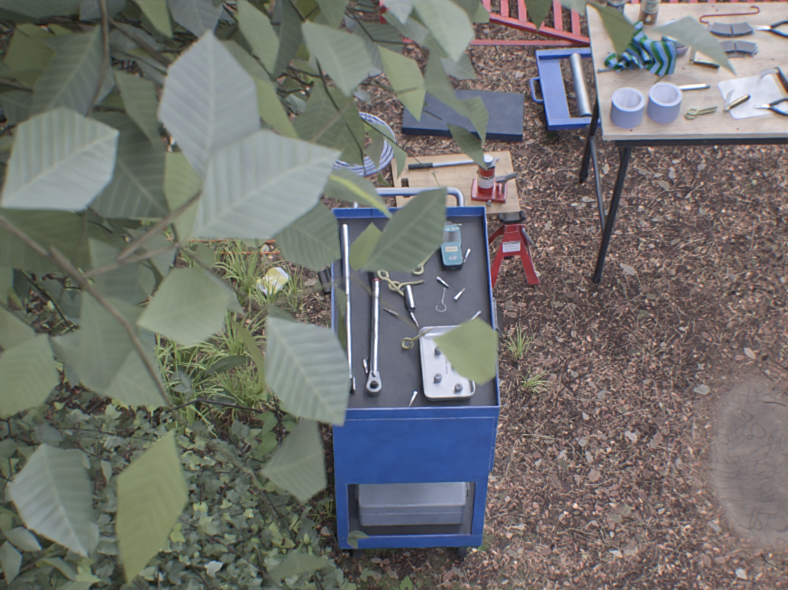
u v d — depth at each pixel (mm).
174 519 1146
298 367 1188
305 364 1189
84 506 1276
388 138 3045
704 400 5668
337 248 1475
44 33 2013
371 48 2783
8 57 2018
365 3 3107
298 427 1244
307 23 1347
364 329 4751
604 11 1501
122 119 1424
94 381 1187
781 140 5340
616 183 5543
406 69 2215
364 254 2265
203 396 5614
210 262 3248
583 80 6420
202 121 1180
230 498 4714
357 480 4839
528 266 5917
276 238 1424
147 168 1401
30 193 1127
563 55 6520
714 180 6265
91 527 3235
